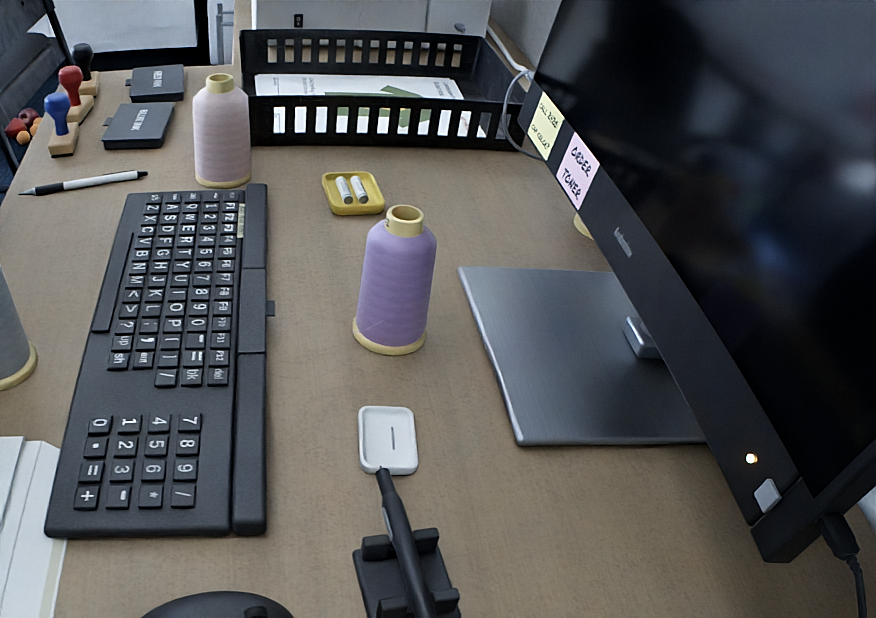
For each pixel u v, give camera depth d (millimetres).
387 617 419
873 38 287
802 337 336
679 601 451
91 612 431
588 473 511
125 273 610
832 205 312
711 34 389
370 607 432
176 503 462
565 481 506
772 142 348
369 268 525
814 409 329
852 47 297
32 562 449
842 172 305
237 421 501
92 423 499
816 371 327
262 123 758
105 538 463
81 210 696
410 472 498
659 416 534
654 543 477
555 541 475
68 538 462
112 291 589
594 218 538
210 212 668
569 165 571
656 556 471
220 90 648
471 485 500
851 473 307
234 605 400
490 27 1173
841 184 306
